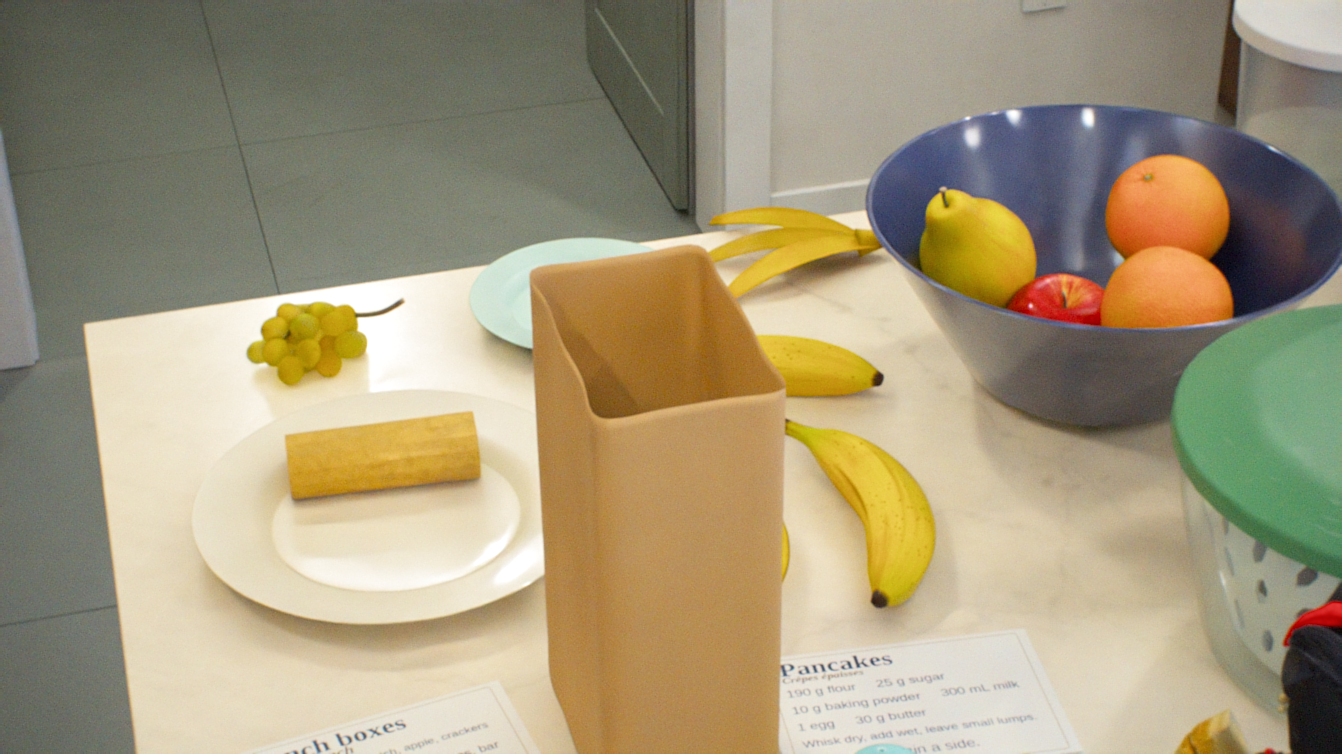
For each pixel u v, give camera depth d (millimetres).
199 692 1202
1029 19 3383
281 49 4118
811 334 1499
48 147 3797
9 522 2903
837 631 1238
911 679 1202
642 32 3622
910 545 1251
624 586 1011
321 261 3462
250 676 1212
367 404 1397
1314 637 705
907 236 1431
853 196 3445
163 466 1379
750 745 1082
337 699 1196
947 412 1419
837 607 1256
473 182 3673
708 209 3463
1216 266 1466
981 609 1253
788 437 1397
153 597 1271
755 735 1079
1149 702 1186
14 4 4305
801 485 1354
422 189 3655
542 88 3967
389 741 1166
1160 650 1222
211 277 3424
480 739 1166
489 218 3570
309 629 1245
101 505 2932
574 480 1035
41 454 3032
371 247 3496
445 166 3722
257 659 1224
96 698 2612
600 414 1124
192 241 3519
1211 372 1189
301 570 1278
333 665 1219
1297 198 1425
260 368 1471
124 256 3482
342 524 1315
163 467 1378
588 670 1081
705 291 1098
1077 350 1297
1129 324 1324
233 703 1194
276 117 3883
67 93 3973
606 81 3904
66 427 3086
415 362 1475
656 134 3611
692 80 3449
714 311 1085
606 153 3755
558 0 4291
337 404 1396
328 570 1278
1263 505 1092
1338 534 1070
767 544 1021
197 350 1491
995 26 3374
